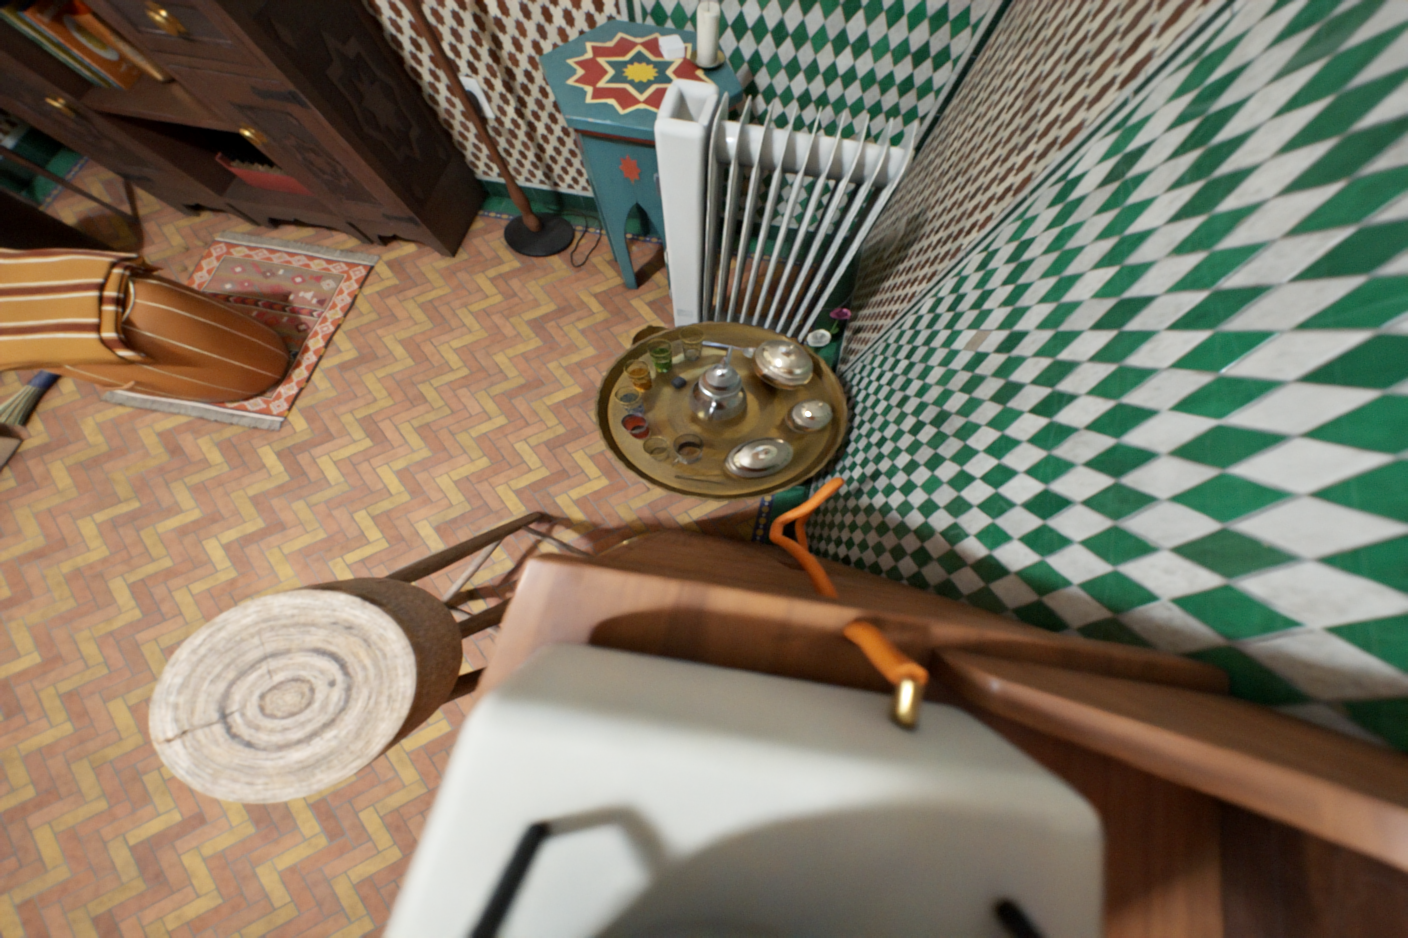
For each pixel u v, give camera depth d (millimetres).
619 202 810
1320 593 157
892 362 663
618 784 93
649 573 181
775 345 636
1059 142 395
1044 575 278
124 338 729
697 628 172
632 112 634
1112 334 278
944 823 93
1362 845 91
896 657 134
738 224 1143
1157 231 267
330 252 1123
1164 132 283
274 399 1009
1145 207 281
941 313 540
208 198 1039
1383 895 123
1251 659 170
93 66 758
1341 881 131
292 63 670
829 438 704
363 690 328
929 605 291
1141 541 224
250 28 609
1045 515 291
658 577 178
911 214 780
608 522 966
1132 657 175
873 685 169
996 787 99
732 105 667
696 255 686
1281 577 169
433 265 1124
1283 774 100
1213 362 214
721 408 601
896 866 91
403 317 1081
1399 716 134
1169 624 201
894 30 659
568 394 1043
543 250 1129
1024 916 86
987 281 451
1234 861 154
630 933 86
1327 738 132
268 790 310
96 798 799
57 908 756
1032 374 343
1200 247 237
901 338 653
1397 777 107
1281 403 184
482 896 87
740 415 714
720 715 111
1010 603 299
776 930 87
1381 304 163
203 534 928
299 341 1050
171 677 326
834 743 106
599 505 975
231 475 963
